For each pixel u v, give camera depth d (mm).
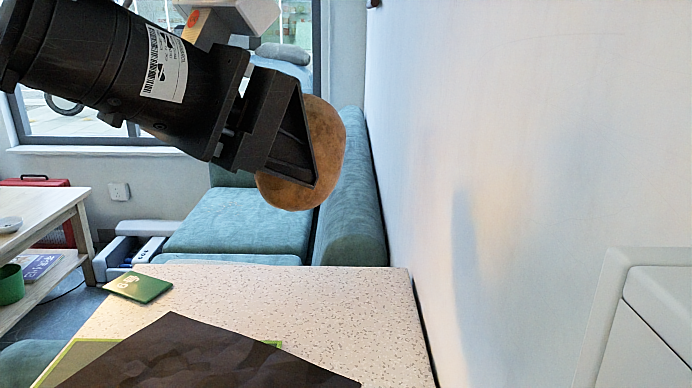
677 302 65
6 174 2251
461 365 308
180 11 321
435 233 402
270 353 394
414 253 522
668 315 65
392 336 423
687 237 106
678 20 110
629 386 75
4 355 785
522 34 208
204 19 284
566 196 165
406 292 491
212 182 2071
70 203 1750
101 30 231
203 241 1532
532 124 196
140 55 247
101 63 234
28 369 761
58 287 1986
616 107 135
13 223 1530
